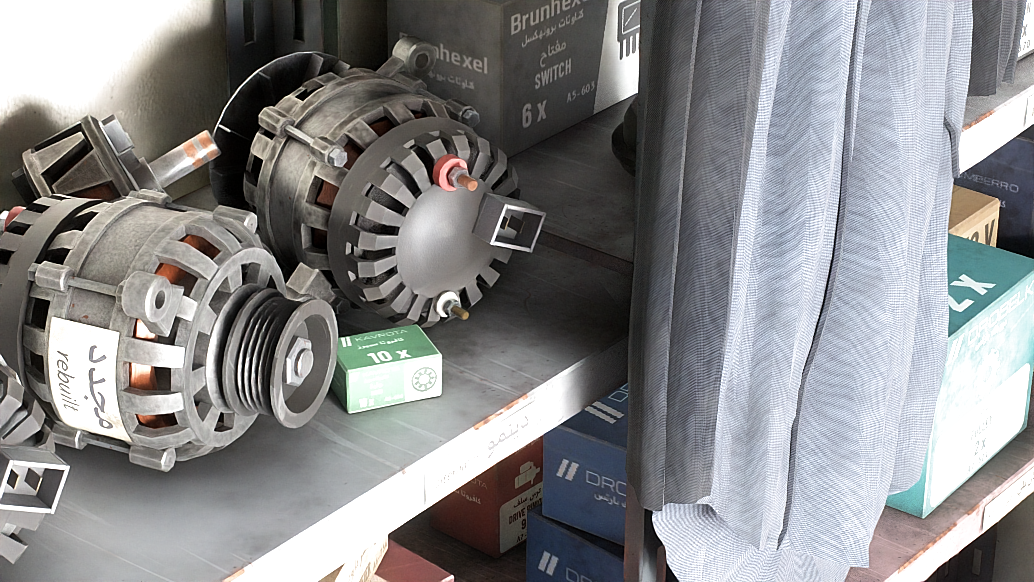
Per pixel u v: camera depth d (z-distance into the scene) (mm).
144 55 1446
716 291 1221
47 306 1205
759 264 1271
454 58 1517
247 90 1364
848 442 1356
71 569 1135
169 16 1452
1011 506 1806
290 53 1498
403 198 1272
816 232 1258
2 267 1188
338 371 1258
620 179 1504
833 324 1335
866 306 1328
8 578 1128
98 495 1189
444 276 1308
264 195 1322
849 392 1346
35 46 1378
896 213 1311
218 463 1215
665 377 1242
